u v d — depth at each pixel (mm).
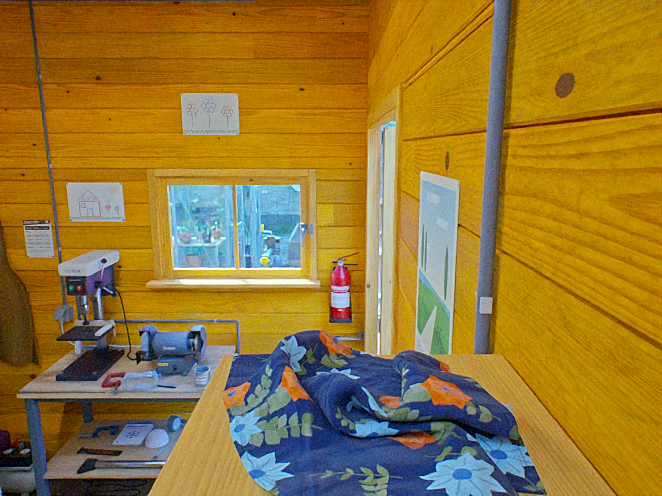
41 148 2571
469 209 614
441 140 775
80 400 2285
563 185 362
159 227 2659
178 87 2511
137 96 2520
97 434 2669
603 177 308
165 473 309
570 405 352
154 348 2410
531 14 421
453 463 291
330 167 2591
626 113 302
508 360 477
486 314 514
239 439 341
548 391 388
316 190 2615
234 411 378
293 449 330
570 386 352
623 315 287
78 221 2645
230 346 2766
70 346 2787
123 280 2712
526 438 346
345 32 2469
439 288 784
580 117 343
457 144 674
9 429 2889
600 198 312
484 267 505
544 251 395
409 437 341
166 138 2561
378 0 1892
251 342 2784
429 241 866
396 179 1246
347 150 2574
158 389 2273
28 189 2613
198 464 318
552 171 380
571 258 350
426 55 902
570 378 351
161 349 2412
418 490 267
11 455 2631
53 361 2805
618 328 295
